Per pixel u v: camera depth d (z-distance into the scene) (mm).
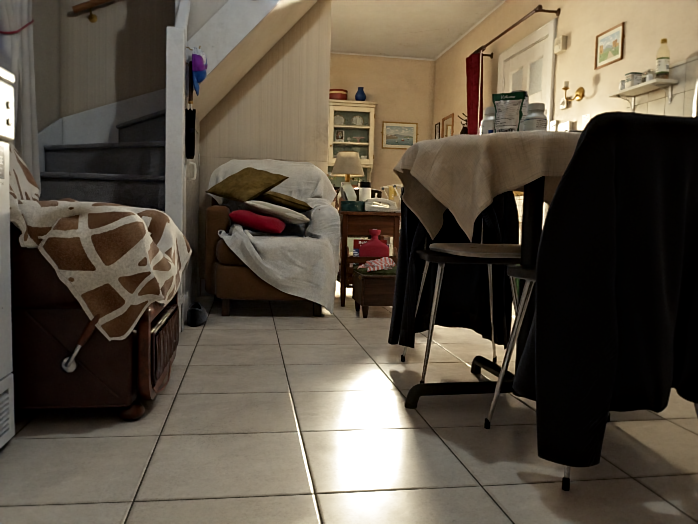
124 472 1279
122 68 3930
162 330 1732
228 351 2450
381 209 3778
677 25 3244
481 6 5671
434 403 1824
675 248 1178
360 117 7457
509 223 2326
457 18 6031
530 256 1790
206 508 1132
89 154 3429
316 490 1221
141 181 3184
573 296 1173
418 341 2751
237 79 3942
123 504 1137
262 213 3453
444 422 1654
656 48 3416
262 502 1163
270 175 3592
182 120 2762
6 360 1375
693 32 3124
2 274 1347
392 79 7524
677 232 1177
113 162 3370
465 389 1793
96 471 1279
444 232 2386
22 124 2814
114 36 3906
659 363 1119
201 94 3416
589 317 1161
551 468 1357
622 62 3734
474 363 2183
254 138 4097
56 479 1234
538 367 1209
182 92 2752
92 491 1186
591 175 1162
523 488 1252
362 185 3967
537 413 1215
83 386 1552
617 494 1230
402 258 2261
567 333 1178
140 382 1584
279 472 1302
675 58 3260
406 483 1263
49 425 1544
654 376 1118
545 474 1324
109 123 3927
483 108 5983
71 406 1551
